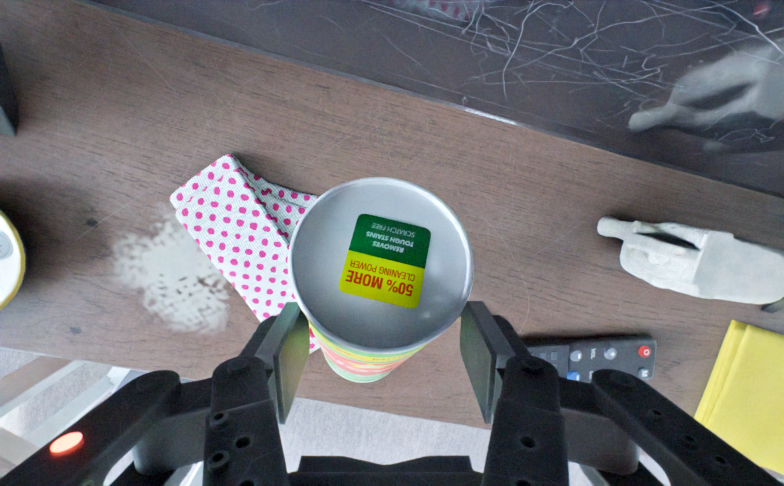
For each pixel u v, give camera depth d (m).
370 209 0.140
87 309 0.324
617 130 0.225
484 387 0.103
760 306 0.386
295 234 0.131
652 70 0.144
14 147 0.302
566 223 0.354
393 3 0.141
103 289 0.323
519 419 0.066
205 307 0.333
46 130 0.302
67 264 0.318
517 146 0.340
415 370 0.360
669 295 0.375
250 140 0.318
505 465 0.057
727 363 0.385
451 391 0.367
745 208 0.370
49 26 0.293
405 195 0.144
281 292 0.330
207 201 0.306
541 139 0.341
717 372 0.388
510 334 0.114
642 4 0.108
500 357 0.097
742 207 0.369
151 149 0.312
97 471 0.065
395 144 0.330
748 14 0.103
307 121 0.320
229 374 0.087
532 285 0.360
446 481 0.061
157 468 0.082
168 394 0.081
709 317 0.383
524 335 0.366
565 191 0.350
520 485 0.054
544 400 0.078
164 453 0.082
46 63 0.296
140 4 0.209
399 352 0.118
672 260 0.282
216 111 0.312
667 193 0.360
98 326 0.327
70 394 1.186
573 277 0.363
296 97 0.317
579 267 0.362
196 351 0.338
